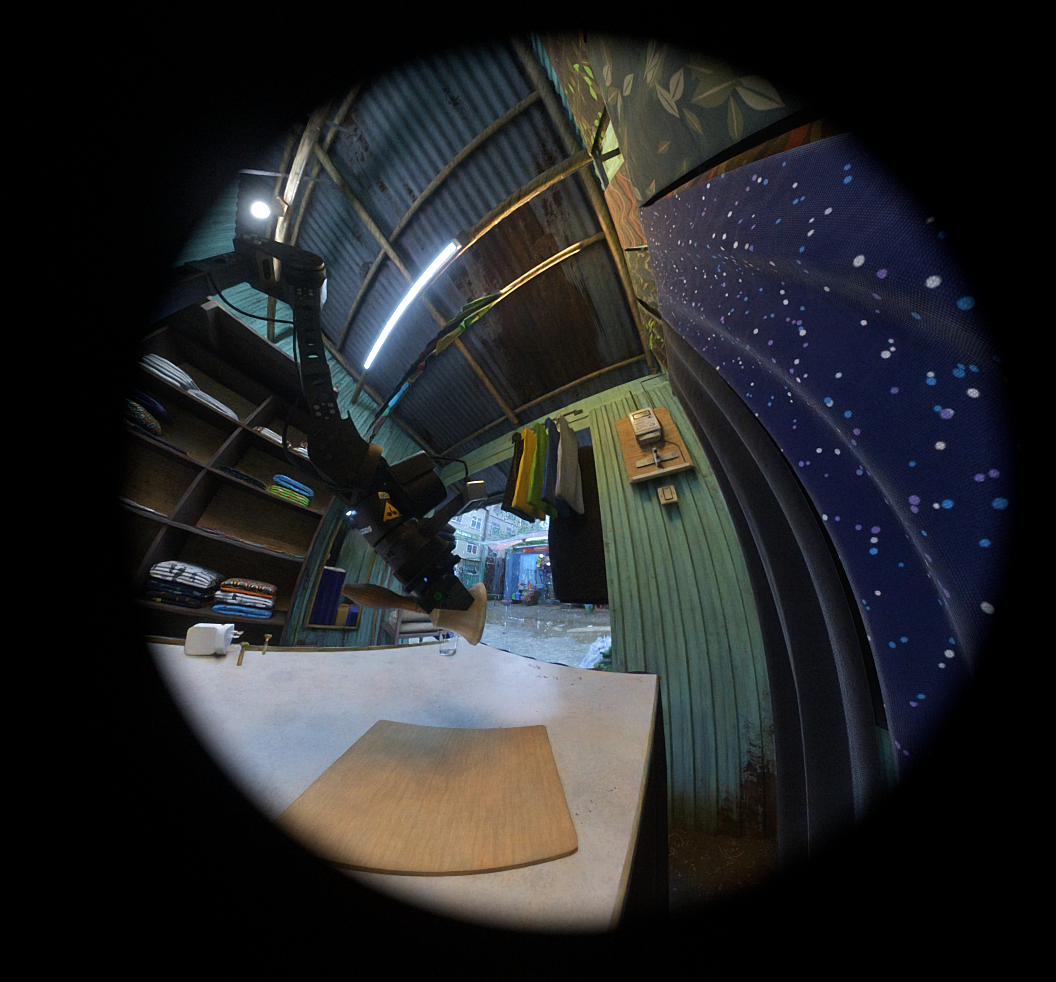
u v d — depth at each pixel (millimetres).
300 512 774
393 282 810
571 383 1425
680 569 620
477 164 374
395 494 186
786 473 118
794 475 154
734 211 55
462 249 573
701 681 403
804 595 110
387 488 170
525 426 1628
